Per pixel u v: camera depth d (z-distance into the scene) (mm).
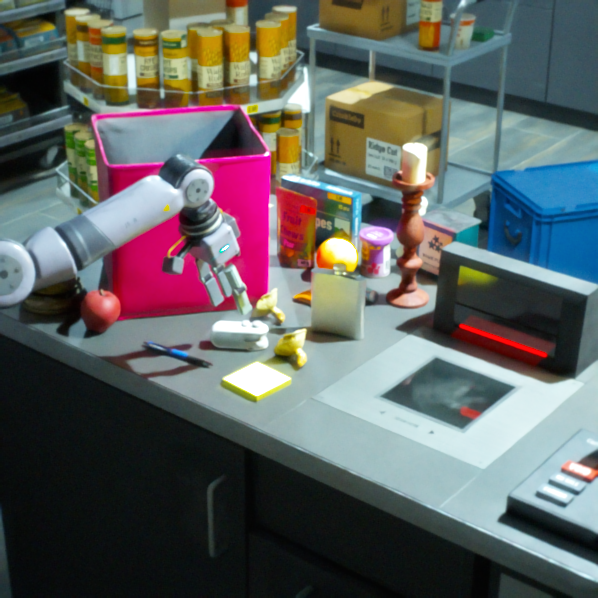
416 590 1784
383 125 4638
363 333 2107
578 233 4284
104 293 2129
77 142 4050
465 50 4360
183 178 1831
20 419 2254
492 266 2038
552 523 1622
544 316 2000
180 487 2020
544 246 4261
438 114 4714
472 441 1832
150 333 2125
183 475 2004
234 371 2011
